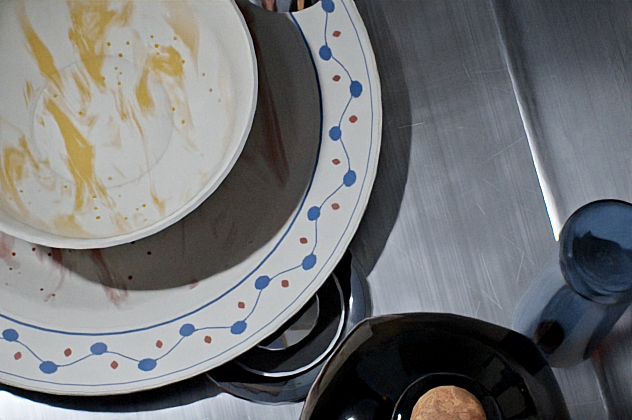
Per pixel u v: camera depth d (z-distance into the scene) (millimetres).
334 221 770
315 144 782
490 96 807
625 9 637
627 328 725
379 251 787
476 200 793
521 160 798
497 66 811
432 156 799
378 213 792
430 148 800
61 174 783
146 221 759
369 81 786
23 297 766
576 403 768
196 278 769
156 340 757
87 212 769
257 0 392
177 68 790
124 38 795
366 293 780
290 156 783
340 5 797
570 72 728
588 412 767
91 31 794
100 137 788
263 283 764
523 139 801
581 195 752
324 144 782
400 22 817
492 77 809
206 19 772
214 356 752
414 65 811
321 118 785
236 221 782
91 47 796
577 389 770
